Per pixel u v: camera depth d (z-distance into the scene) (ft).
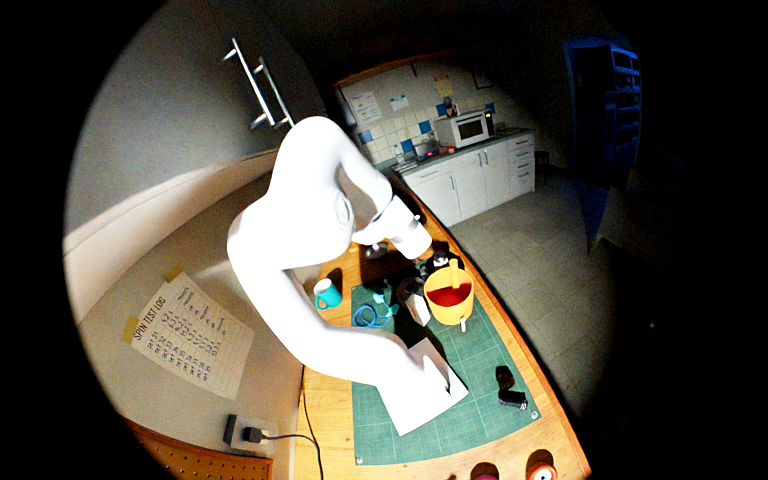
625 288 2.061
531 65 4.965
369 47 4.787
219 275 1.160
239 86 0.630
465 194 6.471
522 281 4.076
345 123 5.942
